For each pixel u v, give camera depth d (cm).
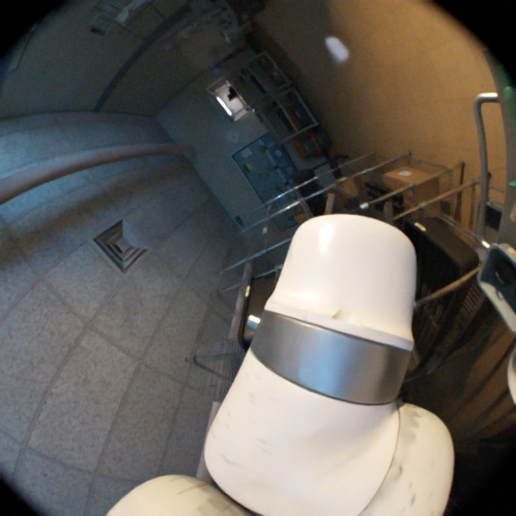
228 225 418.1
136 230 185.2
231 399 6.0
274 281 76.7
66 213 108.3
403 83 43.6
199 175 384.1
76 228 116.8
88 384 81.7
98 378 91.4
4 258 49.0
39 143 72.6
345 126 166.5
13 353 39.5
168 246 225.7
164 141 299.6
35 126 61.3
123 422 86.8
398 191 66.0
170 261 219.6
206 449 5.1
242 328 60.7
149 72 144.7
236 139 322.0
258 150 332.4
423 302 30.6
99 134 152.9
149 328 157.1
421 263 63.4
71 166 89.1
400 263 5.6
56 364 67.0
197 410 153.5
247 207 424.7
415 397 200.0
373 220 6.5
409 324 5.0
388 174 94.9
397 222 88.2
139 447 82.0
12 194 42.9
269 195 396.3
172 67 162.6
